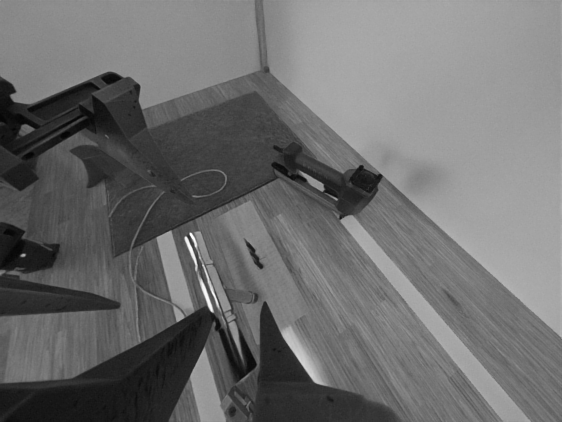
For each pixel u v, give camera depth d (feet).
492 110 0.799
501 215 0.939
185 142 1.783
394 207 1.362
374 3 1.006
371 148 1.486
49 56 1.502
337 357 0.952
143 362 0.201
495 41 0.709
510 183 0.854
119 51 1.675
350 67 1.317
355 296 1.086
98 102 0.308
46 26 1.389
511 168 0.829
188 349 0.272
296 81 1.971
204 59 2.040
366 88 1.282
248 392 0.900
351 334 0.997
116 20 1.531
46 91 1.640
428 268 1.145
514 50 0.680
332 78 1.511
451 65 0.848
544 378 0.882
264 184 1.500
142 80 1.913
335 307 1.062
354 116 1.490
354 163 1.585
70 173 1.665
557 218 0.776
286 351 0.210
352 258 1.194
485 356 0.930
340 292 1.099
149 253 1.267
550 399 0.847
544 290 0.924
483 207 0.992
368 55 1.165
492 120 0.813
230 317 0.296
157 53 1.811
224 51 2.076
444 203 1.168
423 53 0.918
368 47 1.142
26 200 4.954
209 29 1.867
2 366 3.199
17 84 1.531
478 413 0.834
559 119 0.663
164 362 0.229
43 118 0.318
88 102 0.335
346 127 1.626
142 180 1.572
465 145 0.938
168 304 1.106
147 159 0.380
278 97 2.113
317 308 1.064
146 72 1.880
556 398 0.847
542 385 0.870
